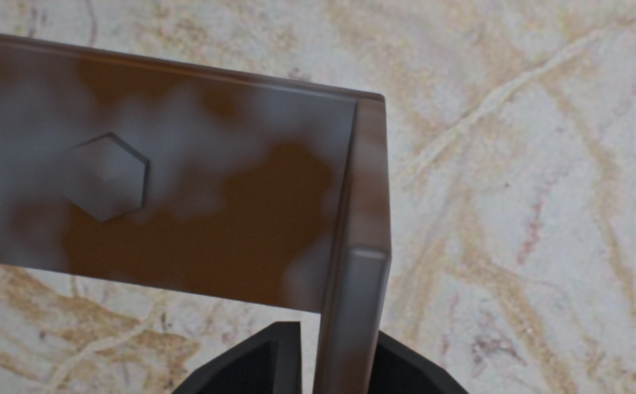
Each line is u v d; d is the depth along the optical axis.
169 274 0.143
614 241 0.446
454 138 0.419
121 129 0.136
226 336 0.464
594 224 0.441
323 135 0.135
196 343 0.465
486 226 0.440
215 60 0.399
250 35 0.395
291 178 0.137
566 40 0.400
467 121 0.416
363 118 0.123
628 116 0.417
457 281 0.453
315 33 0.396
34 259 0.143
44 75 0.134
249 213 0.139
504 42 0.400
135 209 0.140
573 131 0.419
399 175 0.427
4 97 0.135
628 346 0.474
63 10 0.388
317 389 0.102
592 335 0.470
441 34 0.397
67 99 0.135
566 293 0.458
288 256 0.141
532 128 0.418
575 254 0.448
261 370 0.117
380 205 0.095
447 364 0.476
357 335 0.088
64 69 0.134
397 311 0.460
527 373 0.480
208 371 0.108
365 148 0.111
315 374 0.119
